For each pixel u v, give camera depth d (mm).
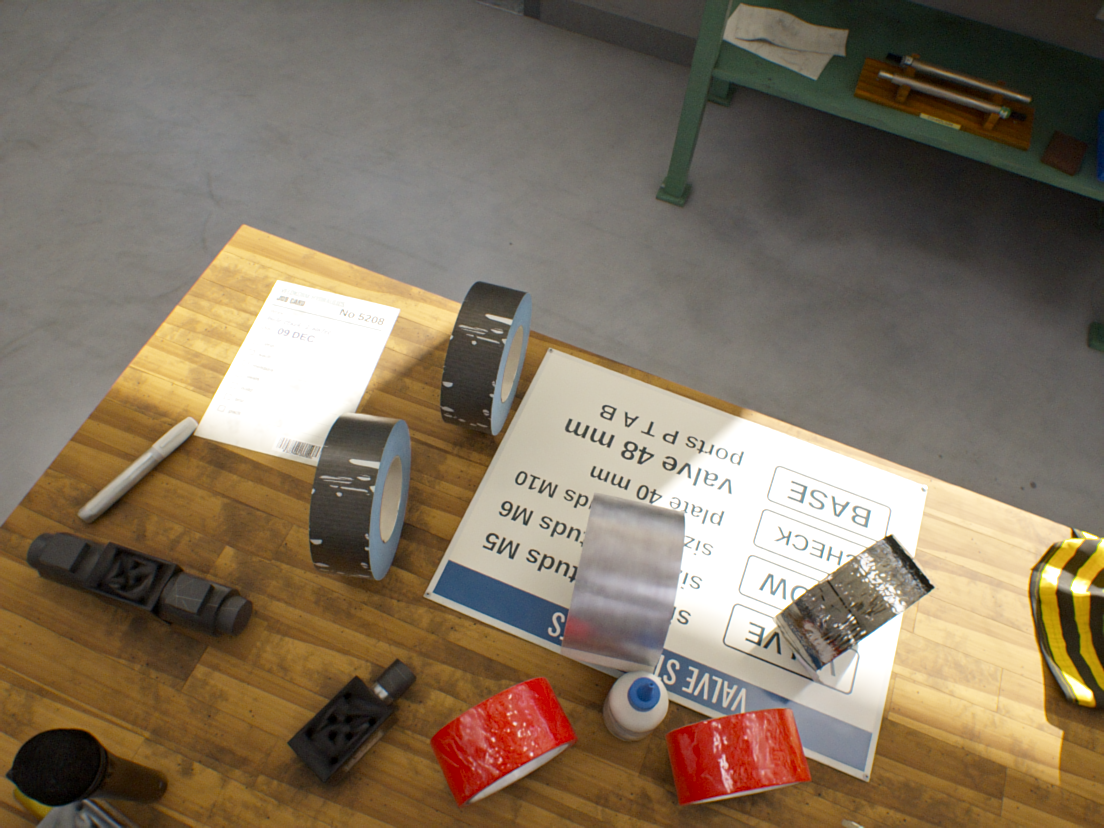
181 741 678
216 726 686
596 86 2395
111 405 826
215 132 2210
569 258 2070
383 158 2200
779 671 736
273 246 939
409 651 726
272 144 2201
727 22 1903
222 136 2205
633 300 2017
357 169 2174
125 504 776
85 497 777
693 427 854
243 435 819
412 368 870
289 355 868
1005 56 1914
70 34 2372
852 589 645
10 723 676
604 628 639
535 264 2053
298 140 2214
